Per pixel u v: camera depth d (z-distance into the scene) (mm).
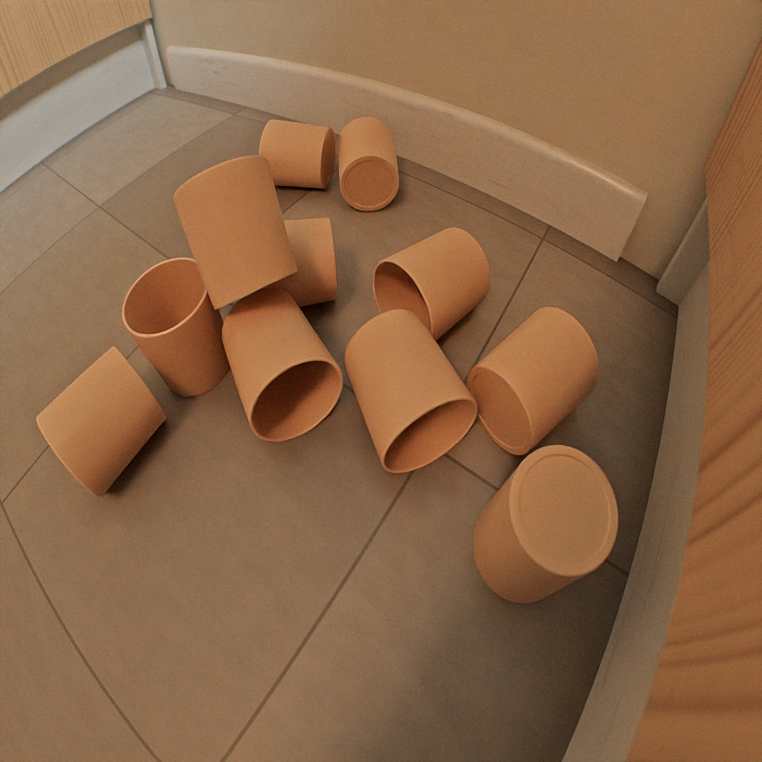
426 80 473
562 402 281
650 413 344
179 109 687
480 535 265
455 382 271
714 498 127
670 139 340
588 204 438
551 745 207
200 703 216
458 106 473
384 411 267
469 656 242
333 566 273
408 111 504
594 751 176
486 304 409
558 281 433
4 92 463
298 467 313
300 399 341
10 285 423
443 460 319
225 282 266
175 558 268
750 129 209
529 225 486
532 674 233
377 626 252
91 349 368
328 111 581
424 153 536
